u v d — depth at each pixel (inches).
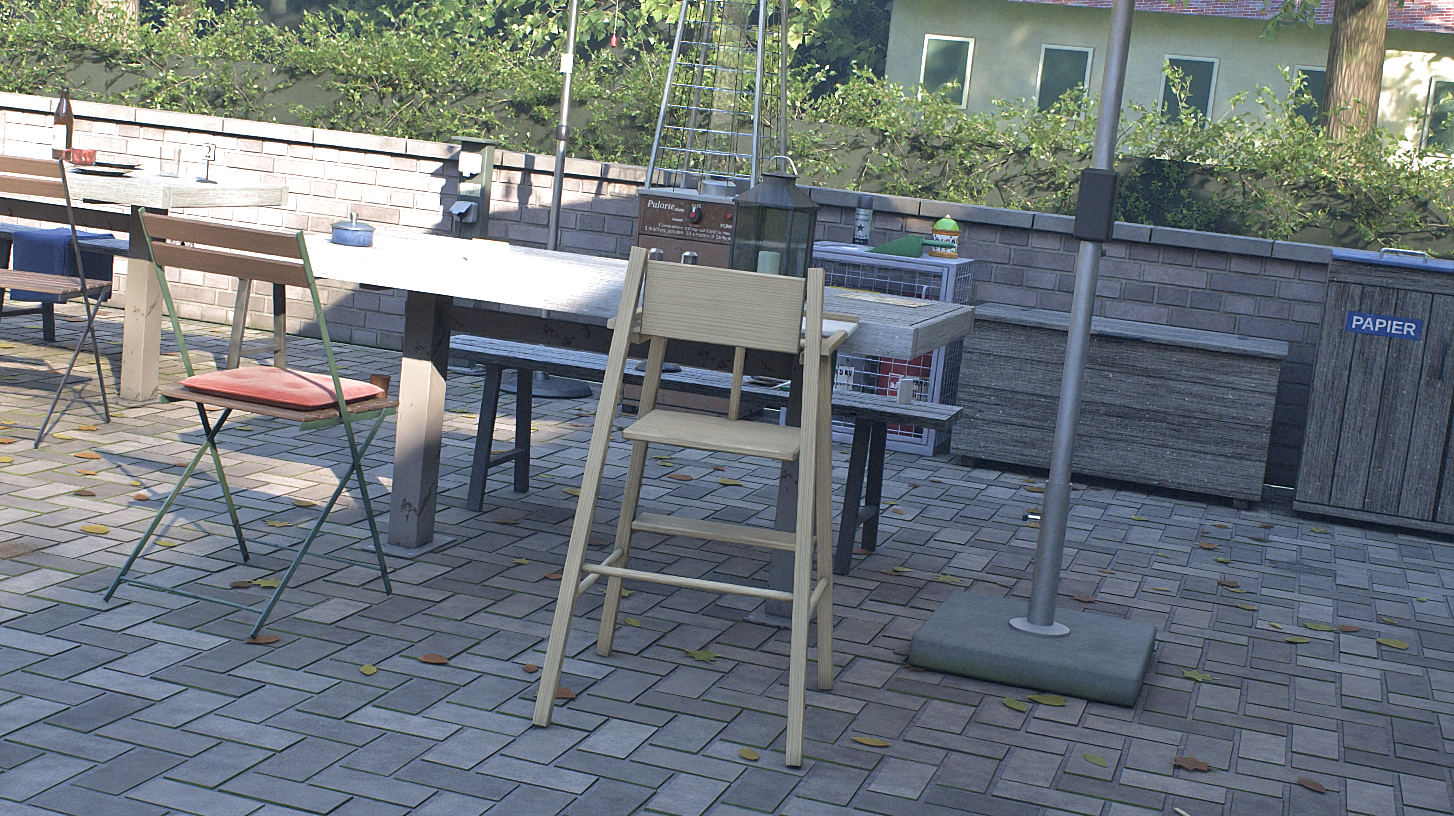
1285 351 255.93
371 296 321.75
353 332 323.84
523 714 139.78
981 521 230.32
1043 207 432.05
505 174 311.66
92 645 145.49
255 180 325.97
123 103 502.33
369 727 133.90
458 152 312.40
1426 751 154.82
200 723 130.66
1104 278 284.40
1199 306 280.50
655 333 136.66
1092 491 259.24
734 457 256.00
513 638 159.13
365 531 191.32
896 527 221.44
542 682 136.87
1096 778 139.39
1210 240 277.64
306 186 323.02
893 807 128.71
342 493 208.35
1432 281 245.82
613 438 259.62
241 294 267.52
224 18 503.04
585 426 267.43
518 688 146.03
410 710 138.09
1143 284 282.76
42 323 311.15
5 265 280.08
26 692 133.28
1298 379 277.43
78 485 198.08
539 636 160.92
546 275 166.79
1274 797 139.68
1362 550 237.52
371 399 164.90
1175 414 258.14
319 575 172.54
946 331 168.89
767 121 454.02
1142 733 151.70
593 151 459.57
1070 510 244.09
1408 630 197.28
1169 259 280.92
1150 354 257.82
